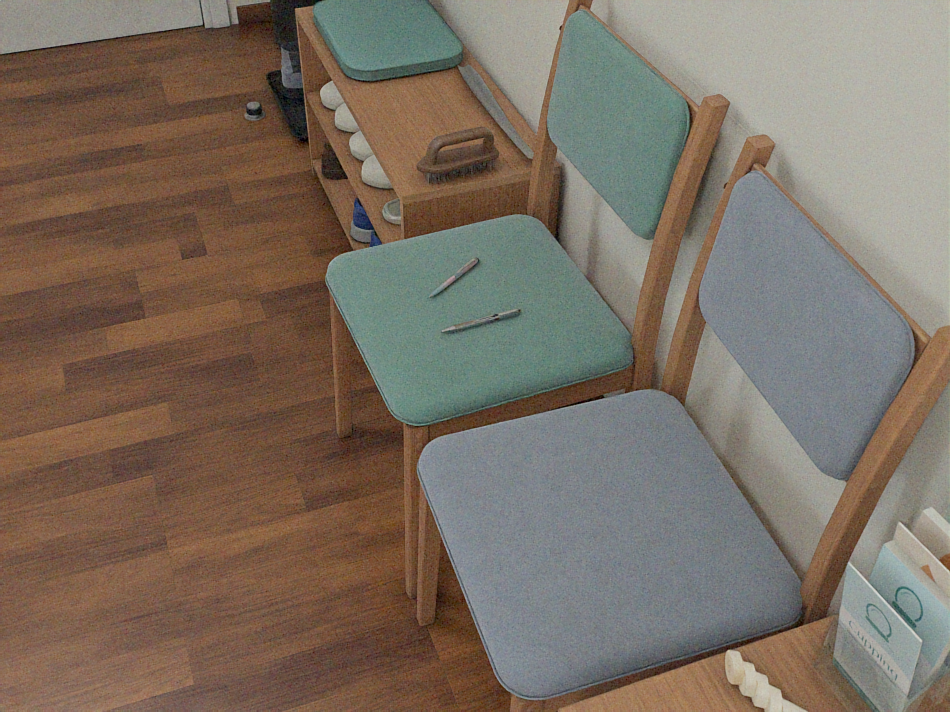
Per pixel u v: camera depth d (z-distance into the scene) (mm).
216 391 2260
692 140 1483
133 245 2641
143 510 2019
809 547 1554
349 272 1830
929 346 1111
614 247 1960
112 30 3442
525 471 1485
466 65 2376
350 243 2600
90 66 3333
